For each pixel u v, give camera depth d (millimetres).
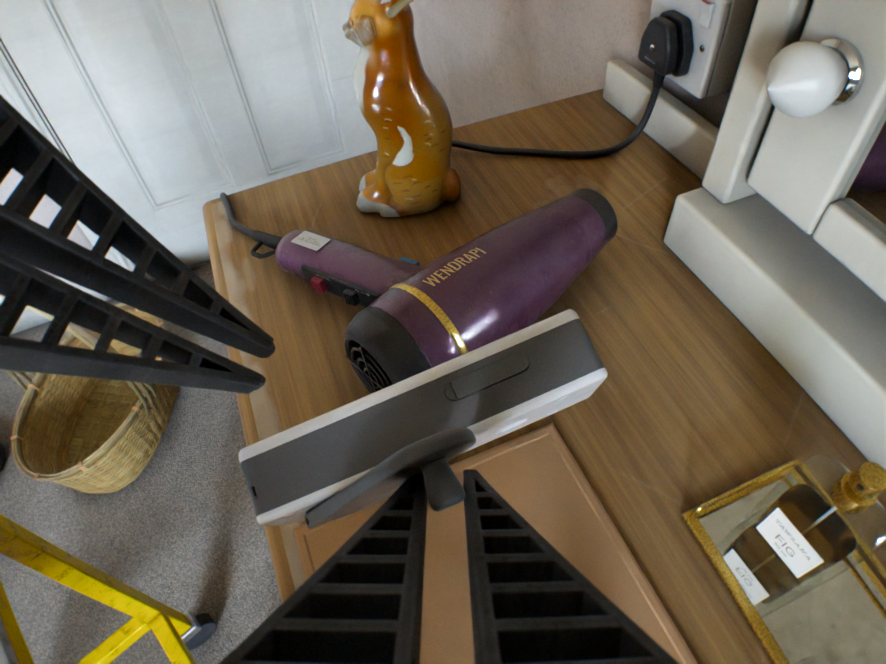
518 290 350
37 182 143
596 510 317
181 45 1164
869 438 316
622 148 536
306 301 438
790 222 391
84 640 964
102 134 1225
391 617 107
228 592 1015
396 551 131
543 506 321
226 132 1347
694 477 328
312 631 94
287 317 429
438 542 312
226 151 1383
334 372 394
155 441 1210
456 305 329
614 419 357
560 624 95
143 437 1158
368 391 382
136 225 157
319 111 1411
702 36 440
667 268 437
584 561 300
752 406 355
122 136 1257
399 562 118
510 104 911
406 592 106
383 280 387
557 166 530
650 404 362
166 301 158
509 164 536
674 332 397
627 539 308
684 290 422
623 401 364
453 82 1120
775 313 360
